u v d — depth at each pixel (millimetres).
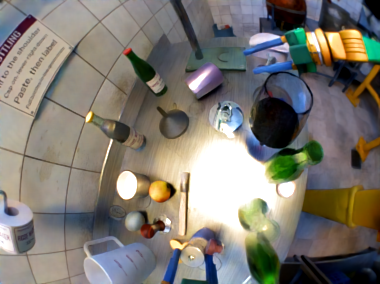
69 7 123
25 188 167
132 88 447
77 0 126
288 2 347
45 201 220
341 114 750
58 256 221
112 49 329
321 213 359
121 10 277
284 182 250
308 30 729
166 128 397
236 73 395
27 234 100
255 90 345
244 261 255
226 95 389
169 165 401
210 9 1096
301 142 275
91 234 365
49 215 226
